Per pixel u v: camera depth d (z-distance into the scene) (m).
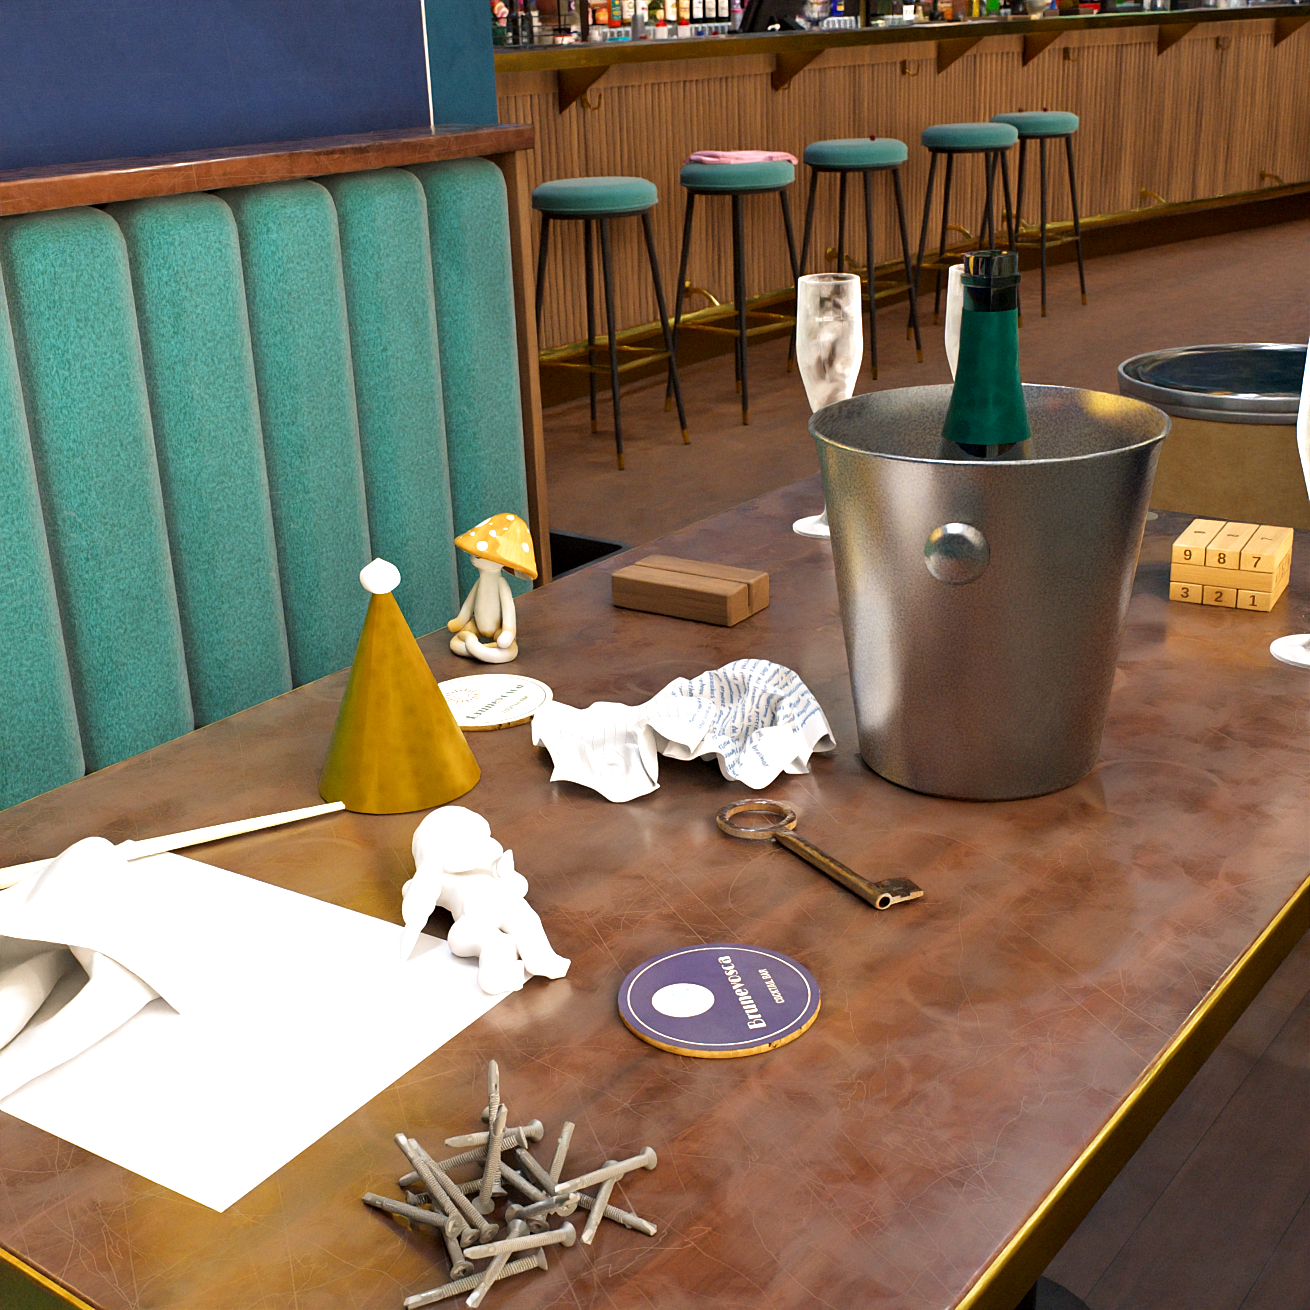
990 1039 0.772
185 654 1.785
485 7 2.119
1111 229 8.348
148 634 1.706
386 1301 0.629
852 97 6.733
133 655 1.696
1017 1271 0.648
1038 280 7.727
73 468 1.608
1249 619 1.273
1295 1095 1.962
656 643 1.276
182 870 0.959
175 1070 0.774
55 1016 0.782
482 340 2.012
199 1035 0.800
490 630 1.261
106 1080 0.769
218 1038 0.797
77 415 1.598
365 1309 0.625
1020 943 0.849
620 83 5.600
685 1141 0.711
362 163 1.807
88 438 1.610
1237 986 0.819
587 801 1.023
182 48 1.784
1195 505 2.458
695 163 5.186
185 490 1.721
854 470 0.948
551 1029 0.794
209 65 1.814
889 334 6.609
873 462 0.932
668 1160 0.699
